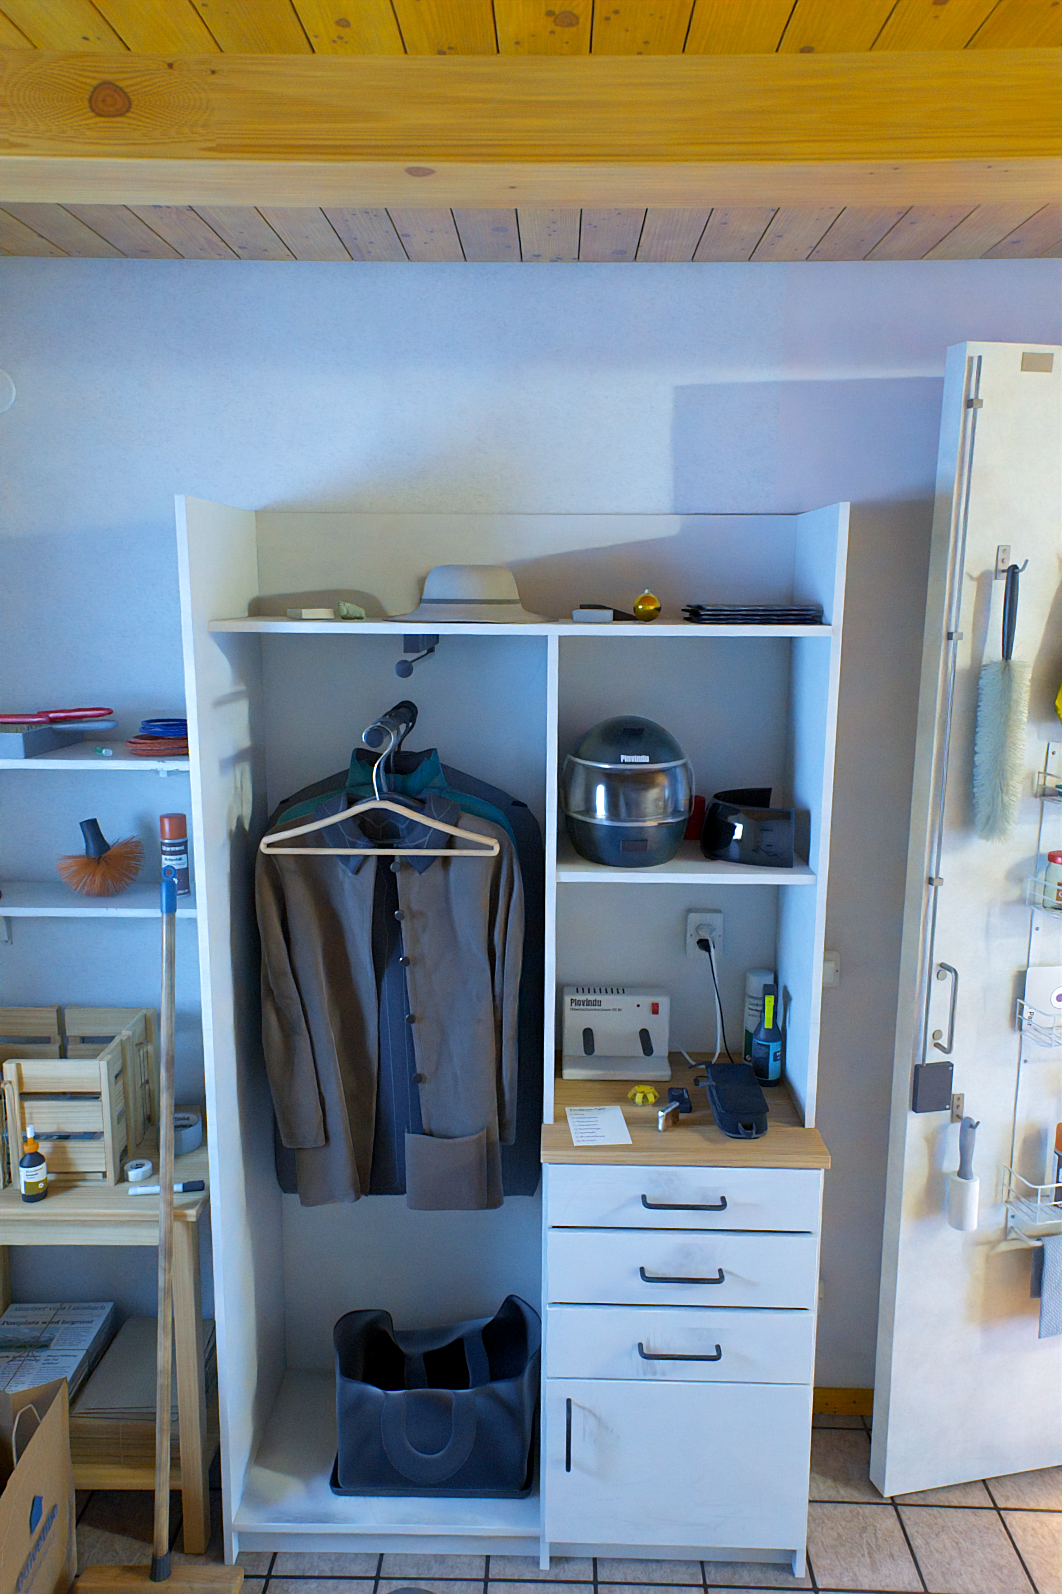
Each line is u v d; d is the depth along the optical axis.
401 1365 2.560
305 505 2.262
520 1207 2.530
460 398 2.217
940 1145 2.244
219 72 1.344
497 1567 2.207
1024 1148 2.293
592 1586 2.169
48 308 2.202
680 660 2.293
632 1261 2.058
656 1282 2.024
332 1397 2.524
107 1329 2.501
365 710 2.325
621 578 2.265
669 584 2.265
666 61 1.333
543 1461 2.159
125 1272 2.591
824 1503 2.366
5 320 2.208
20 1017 2.382
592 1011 2.347
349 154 1.358
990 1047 2.229
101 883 2.331
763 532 2.243
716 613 1.993
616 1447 2.130
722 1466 2.132
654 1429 2.121
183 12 1.250
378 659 2.305
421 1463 2.107
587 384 2.208
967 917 2.160
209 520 1.960
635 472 2.237
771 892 2.382
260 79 1.345
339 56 1.339
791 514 2.247
